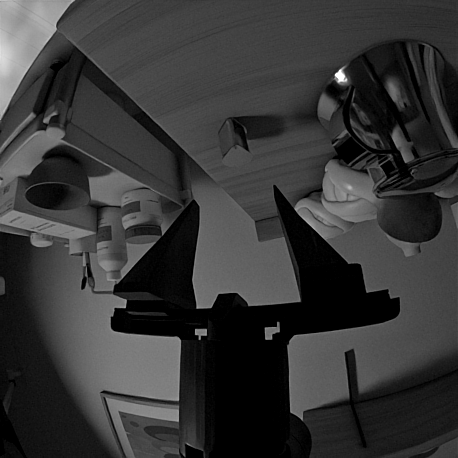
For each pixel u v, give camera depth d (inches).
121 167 12.32
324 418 15.60
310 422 15.56
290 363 19.08
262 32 4.07
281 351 3.86
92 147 10.10
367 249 19.05
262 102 6.52
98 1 2.48
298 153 10.15
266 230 21.10
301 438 4.55
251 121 7.40
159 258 4.89
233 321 4.16
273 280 20.86
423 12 3.01
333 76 5.49
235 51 4.53
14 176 10.50
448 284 16.22
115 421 22.18
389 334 17.16
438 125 4.33
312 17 3.69
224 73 5.17
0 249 37.41
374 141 5.65
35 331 29.37
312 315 3.69
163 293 4.88
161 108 5.96
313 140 9.17
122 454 20.70
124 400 21.92
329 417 15.53
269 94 6.20
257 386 3.25
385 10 3.25
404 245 13.88
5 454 29.58
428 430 9.09
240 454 2.60
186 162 20.33
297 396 18.27
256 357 3.50
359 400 16.62
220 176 11.18
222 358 3.44
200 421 2.99
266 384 3.33
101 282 26.19
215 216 23.43
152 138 16.93
